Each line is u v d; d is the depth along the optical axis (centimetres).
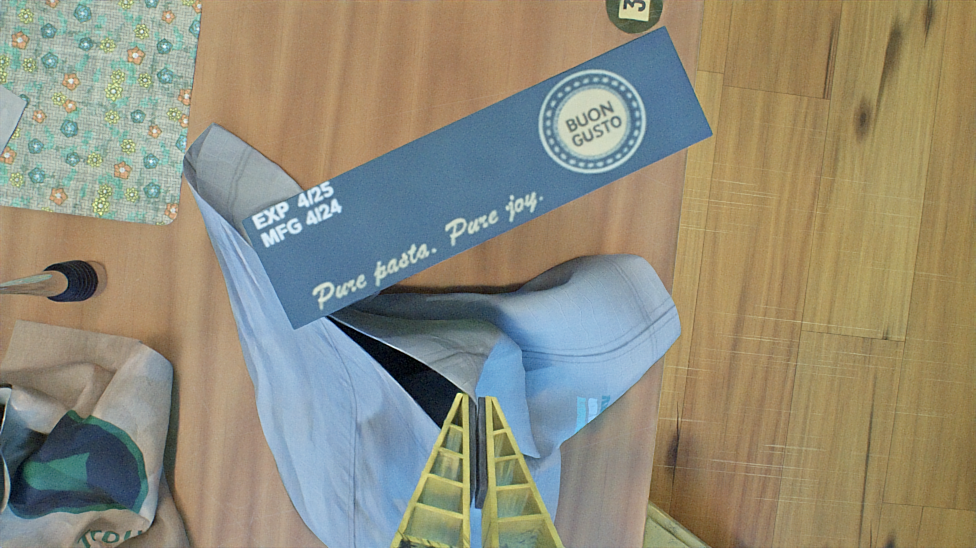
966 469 120.1
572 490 41.0
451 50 39.6
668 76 21.1
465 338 25.6
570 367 38.3
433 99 39.7
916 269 118.1
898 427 119.2
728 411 117.7
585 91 21.1
